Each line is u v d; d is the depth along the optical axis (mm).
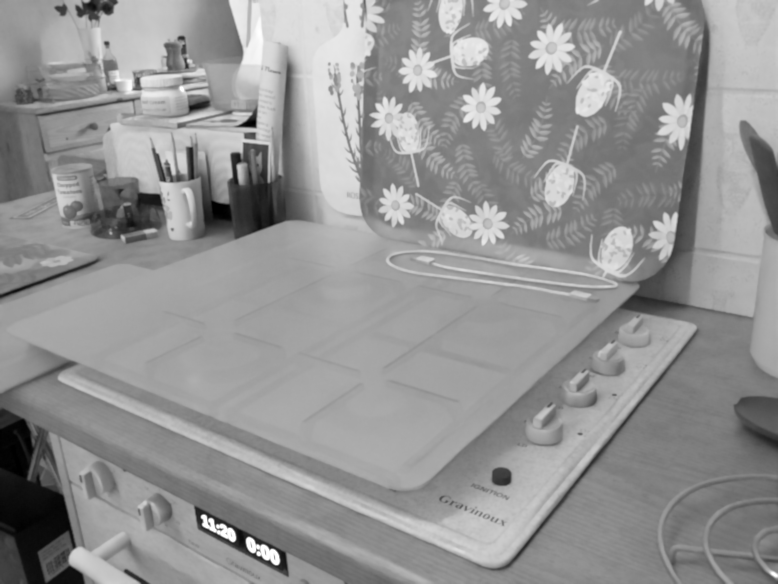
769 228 836
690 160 949
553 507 633
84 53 3798
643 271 967
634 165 958
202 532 773
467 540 593
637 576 562
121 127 1529
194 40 4527
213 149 1419
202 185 1453
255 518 663
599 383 817
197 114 1534
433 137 1121
